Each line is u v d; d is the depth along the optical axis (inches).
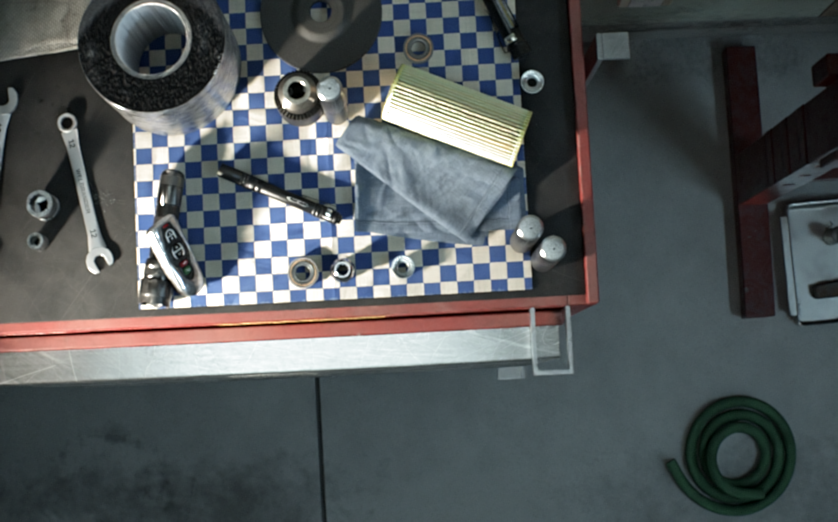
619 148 103.58
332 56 64.64
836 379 102.06
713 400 101.92
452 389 101.98
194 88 59.34
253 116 64.65
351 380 102.03
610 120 103.77
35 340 65.42
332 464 101.47
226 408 101.82
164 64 64.86
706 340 102.32
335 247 64.11
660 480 101.39
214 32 59.56
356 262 64.05
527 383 102.02
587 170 64.03
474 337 65.51
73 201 64.35
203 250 64.09
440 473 101.43
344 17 64.68
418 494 101.29
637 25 99.92
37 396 101.87
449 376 102.06
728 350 102.25
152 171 64.41
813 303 102.45
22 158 64.53
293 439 101.63
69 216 64.29
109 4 59.66
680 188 103.32
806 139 82.77
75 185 64.42
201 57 59.45
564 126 64.69
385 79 64.81
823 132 79.11
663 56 104.21
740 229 101.49
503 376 95.68
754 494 99.91
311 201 63.89
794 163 85.68
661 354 102.22
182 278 62.86
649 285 102.68
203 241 64.12
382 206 64.09
